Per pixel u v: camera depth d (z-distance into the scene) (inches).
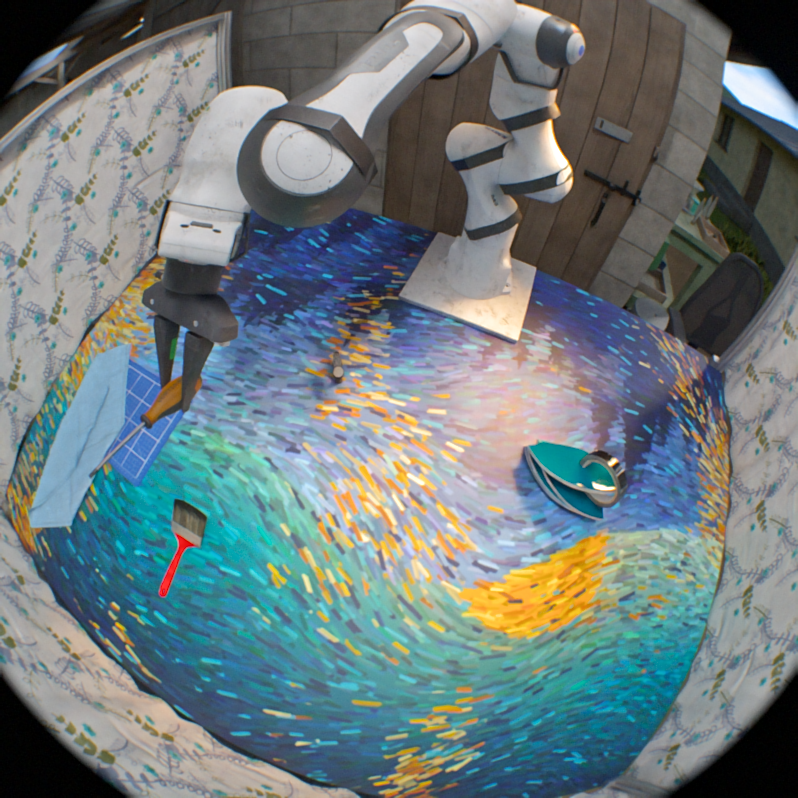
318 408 28.24
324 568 22.40
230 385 28.60
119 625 17.43
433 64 8.75
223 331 13.08
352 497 25.04
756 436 24.47
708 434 29.69
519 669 19.28
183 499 23.57
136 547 21.09
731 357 32.03
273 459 25.89
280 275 35.13
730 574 20.60
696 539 24.00
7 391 19.75
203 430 26.44
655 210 43.82
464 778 13.88
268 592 21.14
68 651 10.57
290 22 37.70
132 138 23.98
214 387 28.38
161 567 20.74
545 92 17.09
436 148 52.80
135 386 27.57
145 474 23.97
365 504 24.87
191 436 26.08
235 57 41.06
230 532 22.88
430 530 24.26
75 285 26.58
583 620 21.05
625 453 28.10
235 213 12.05
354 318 32.90
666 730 11.86
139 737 7.39
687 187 37.22
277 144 8.19
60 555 18.78
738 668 9.50
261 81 50.86
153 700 13.77
